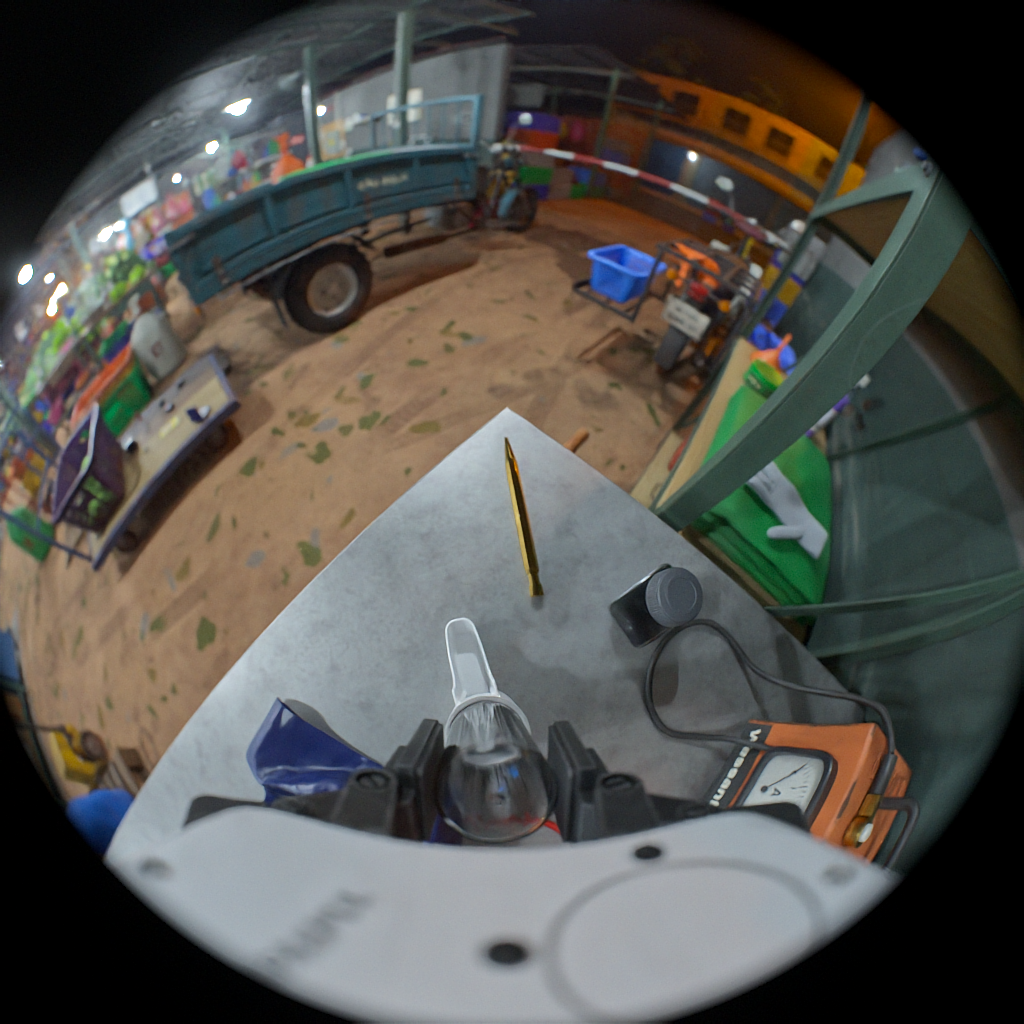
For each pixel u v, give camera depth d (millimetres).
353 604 201
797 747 105
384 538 225
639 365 1695
